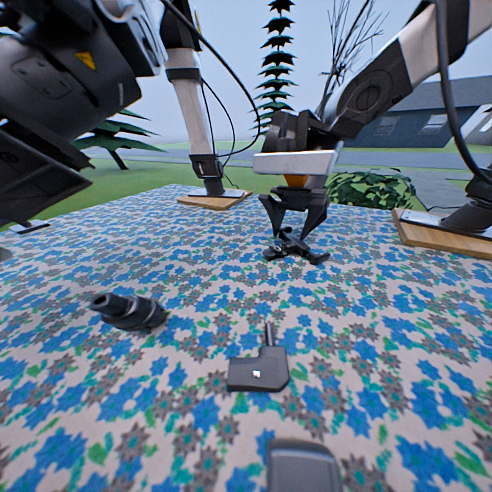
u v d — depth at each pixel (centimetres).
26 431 11.9
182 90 29.6
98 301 12.2
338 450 10.9
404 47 13.3
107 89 12.8
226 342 16.7
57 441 11.5
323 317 18.7
